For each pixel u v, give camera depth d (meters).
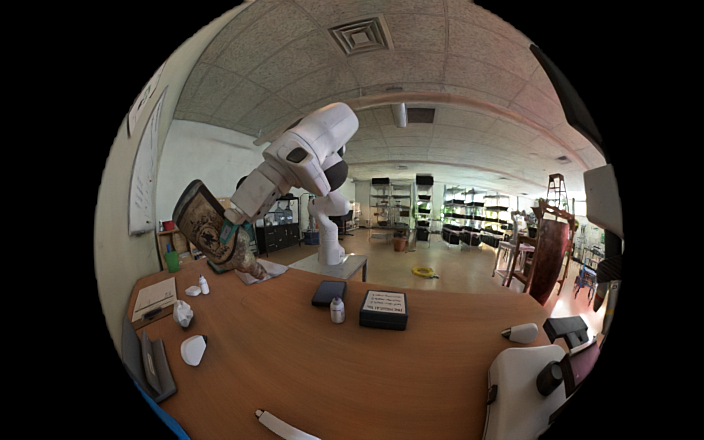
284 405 0.087
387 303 0.268
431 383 0.122
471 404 0.067
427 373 0.140
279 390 0.107
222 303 0.250
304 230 4.438
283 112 1.797
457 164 3.292
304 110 1.875
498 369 0.079
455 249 3.881
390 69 0.974
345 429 0.069
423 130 2.488
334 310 0.250
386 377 0.144
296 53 0.596
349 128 0.200
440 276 2.138
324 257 0.826
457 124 1.908
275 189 0.167
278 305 0.296
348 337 0.224
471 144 2.484
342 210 0.777
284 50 0.490
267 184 0.158
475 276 2.006
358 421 0.080
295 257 3.054
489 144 2.141
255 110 1.482
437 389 0.110
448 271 2.315
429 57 0.616
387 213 4.457
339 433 0.063
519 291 1.268
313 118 0.165
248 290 0.336
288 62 0.710
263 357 0.152
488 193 6.170
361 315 0.247
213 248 0.147
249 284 0.366
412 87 1.265
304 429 0.061
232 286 0.338
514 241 1.497
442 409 0.078
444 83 0.994
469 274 2.111
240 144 2.087
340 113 0.177
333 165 0.284
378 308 0.253
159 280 0.199
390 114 2.087
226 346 0.143
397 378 0.140
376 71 1.040
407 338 0.216
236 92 0.862
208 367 0.086
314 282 0.428
